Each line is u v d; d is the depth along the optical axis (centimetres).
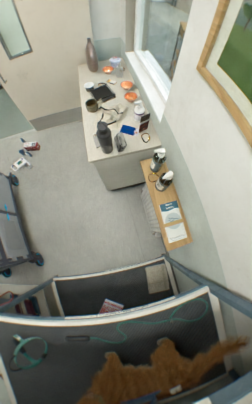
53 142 190.0
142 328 39.6
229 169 39.0
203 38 33.7
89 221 149.3
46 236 139.2
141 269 119.1
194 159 58.1
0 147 185.4
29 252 111.4
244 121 28.5
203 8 28.1
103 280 113.5
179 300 45.6
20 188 160.9
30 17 77.0
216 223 48.9
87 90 109.7
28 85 131.0
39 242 135.5
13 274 114.9
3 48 88.2
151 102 92.5
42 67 120.3
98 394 13.6
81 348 33.2
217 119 39.8
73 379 23.6
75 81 147.3
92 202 158.3
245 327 26.9
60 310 95.6
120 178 130.5
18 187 161.3
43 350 30.0
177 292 108.0
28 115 165.3
